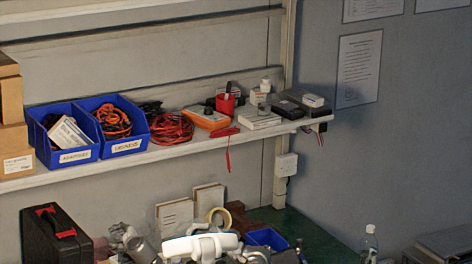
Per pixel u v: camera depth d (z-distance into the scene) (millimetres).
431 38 4503
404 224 4830
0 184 3248
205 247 2696
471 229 4866
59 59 3569
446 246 4701
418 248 4780
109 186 3863
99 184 3836
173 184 4021
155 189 3983
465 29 4598
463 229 4863
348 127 4420
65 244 3403
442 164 4828
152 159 3558
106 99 3625
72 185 3774
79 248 3429
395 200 4739
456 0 4502
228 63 3962
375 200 4667
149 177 3948
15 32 3446
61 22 3524
